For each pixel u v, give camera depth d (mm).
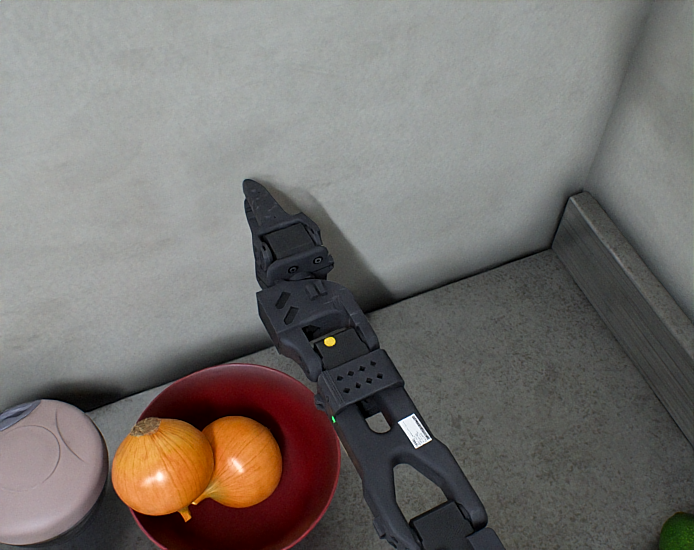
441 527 492
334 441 710
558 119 779
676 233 771
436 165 758
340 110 652
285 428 770
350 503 763
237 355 879
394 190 763
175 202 658
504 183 827
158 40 535
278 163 671
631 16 705
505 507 762
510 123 754
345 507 761
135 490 633
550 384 837
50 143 564
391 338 866
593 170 866
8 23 484
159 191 642
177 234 689
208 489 692
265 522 732
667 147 744
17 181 578
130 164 608
